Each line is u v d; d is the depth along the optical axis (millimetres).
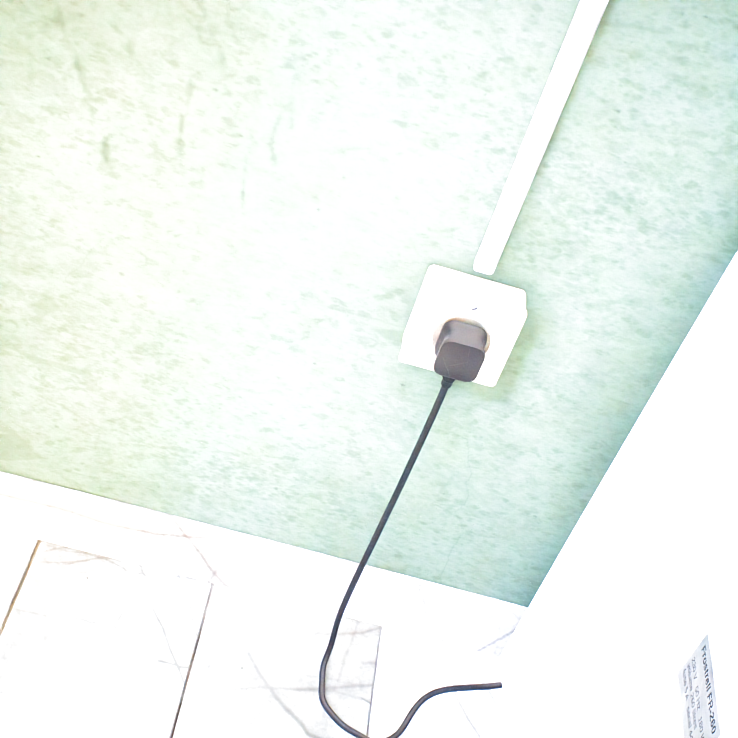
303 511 1162
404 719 1183
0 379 1090
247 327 1019
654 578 861
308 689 1185
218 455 1124
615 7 804
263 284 987
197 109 888
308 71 858
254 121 889
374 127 881
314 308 997
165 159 919
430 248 945
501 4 811
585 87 843
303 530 1180
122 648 1165
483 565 1185
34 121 911
